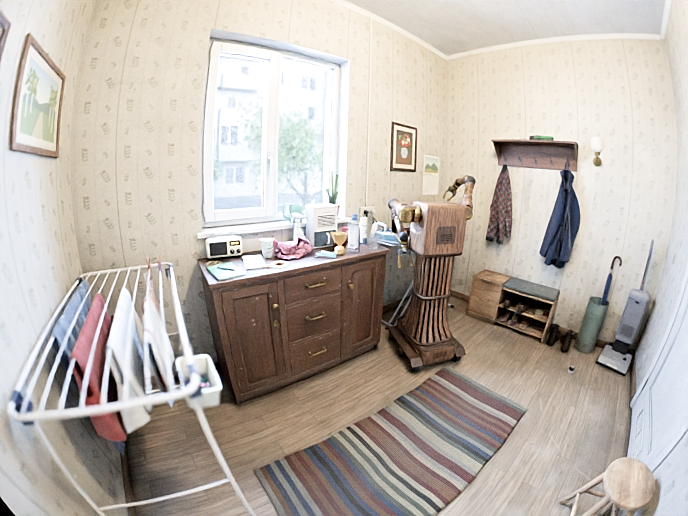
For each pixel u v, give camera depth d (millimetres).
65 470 239
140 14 944
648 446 500
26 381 306
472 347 2044
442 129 2853
